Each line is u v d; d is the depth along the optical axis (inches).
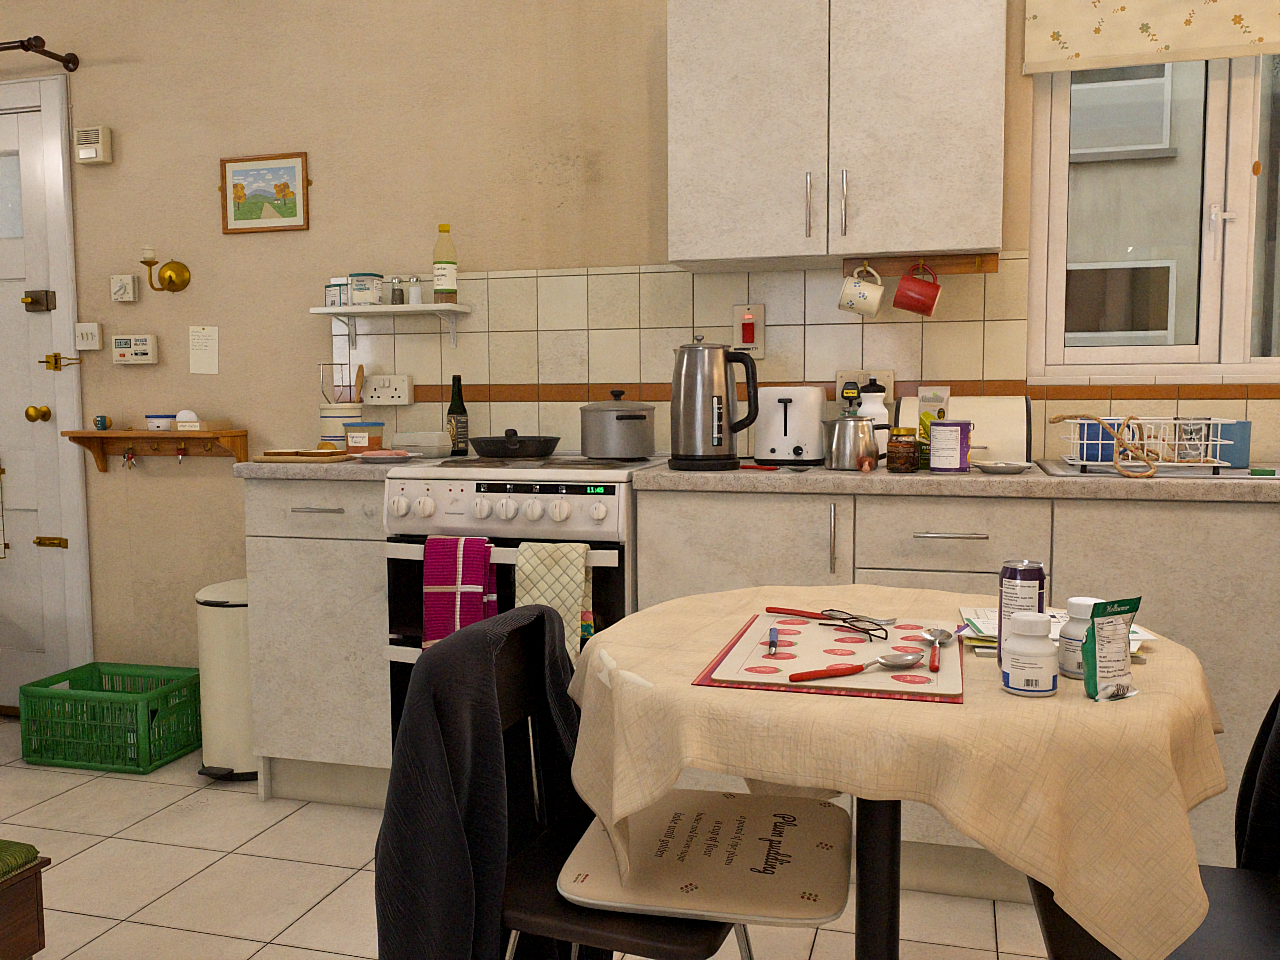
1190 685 48.30
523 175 122.14
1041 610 49.86
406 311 122.12
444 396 126.59
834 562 91.65
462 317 125.18
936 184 98.88
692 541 96.54
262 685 115.57
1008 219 108.47
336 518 111.49
